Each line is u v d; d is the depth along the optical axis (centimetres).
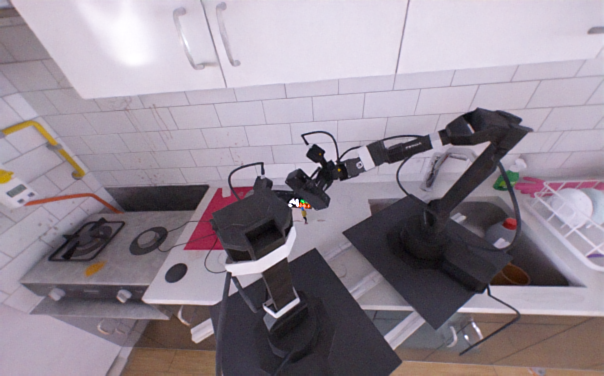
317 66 46.2
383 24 40.9
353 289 63.5
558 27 39.7
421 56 43.9
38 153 92.2
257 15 41.1
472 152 67.1
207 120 89.7
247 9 40.6
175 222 100.8
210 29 43.7
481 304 60.2
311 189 64.7
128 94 52.6
